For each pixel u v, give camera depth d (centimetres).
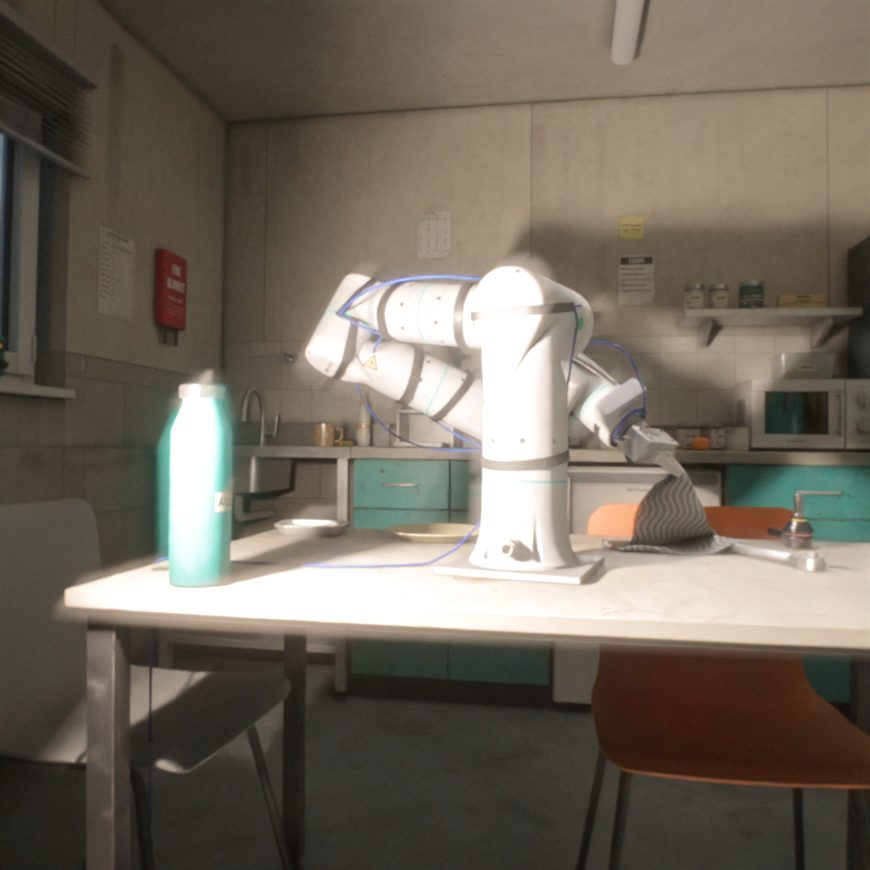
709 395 305.4
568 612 81.2
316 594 89.4
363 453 264.2
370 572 105.3
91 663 91.5
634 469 253.5
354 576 101.9
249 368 339.1
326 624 84.8
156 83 283.2
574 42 271.1
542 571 101.7
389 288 127.1
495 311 104.8
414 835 174.2
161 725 123.0
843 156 298.6
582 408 138.0
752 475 244.2
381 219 330.5
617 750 112.8
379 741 230.1
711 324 287.9
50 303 234.8
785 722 128.7
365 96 316.2
